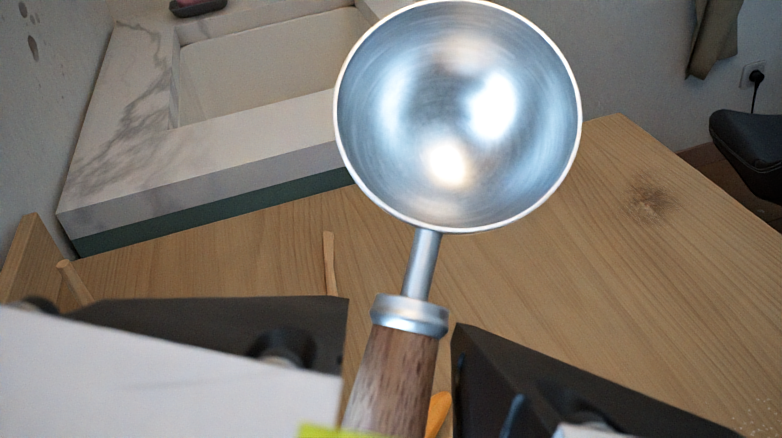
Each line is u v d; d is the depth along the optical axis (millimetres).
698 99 1929
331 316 103
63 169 820
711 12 1684
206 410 53
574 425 68
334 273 588
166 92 967
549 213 623
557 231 599
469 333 117
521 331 506
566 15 1647
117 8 1348
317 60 1353
